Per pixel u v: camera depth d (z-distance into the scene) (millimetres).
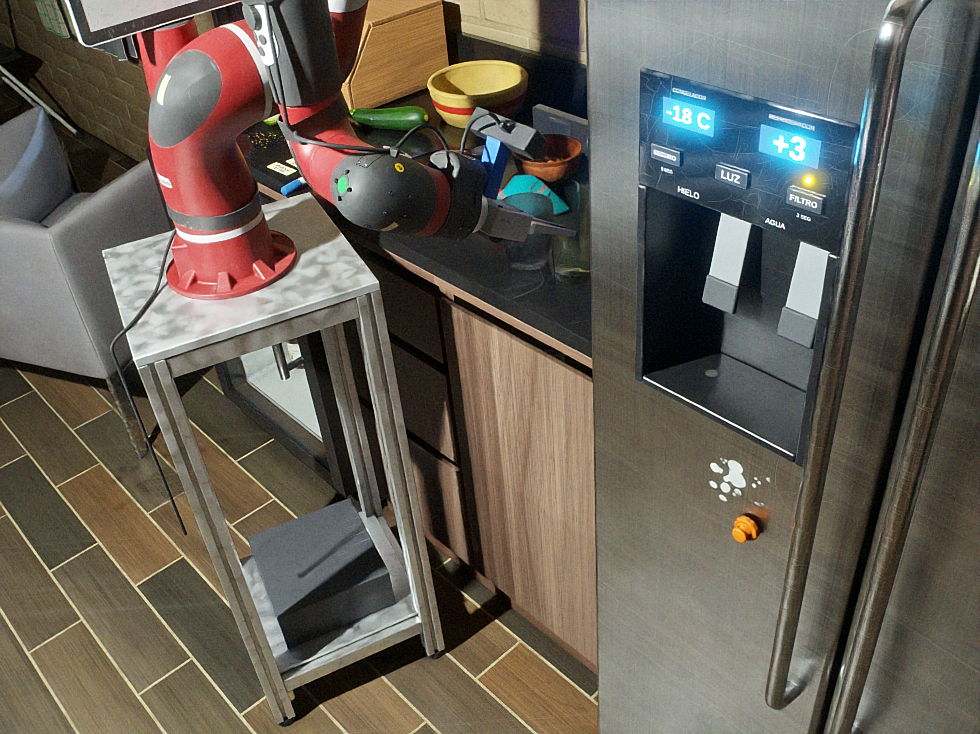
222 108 1243
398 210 1075
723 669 1290
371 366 1513
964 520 866
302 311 1402
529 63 2017
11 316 2378
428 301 1605
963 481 846
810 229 840
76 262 2238
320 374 2034
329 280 1448
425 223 1108
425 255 1547
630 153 966
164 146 1282
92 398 2845
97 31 1194
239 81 1233
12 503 2496
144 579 2245
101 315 2340
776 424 1031
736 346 1121
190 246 1424
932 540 906
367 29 1977
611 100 951
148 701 1969
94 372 2401
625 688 1535
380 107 2089
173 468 2559
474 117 1154
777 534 1073
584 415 1415
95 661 2062
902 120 731
